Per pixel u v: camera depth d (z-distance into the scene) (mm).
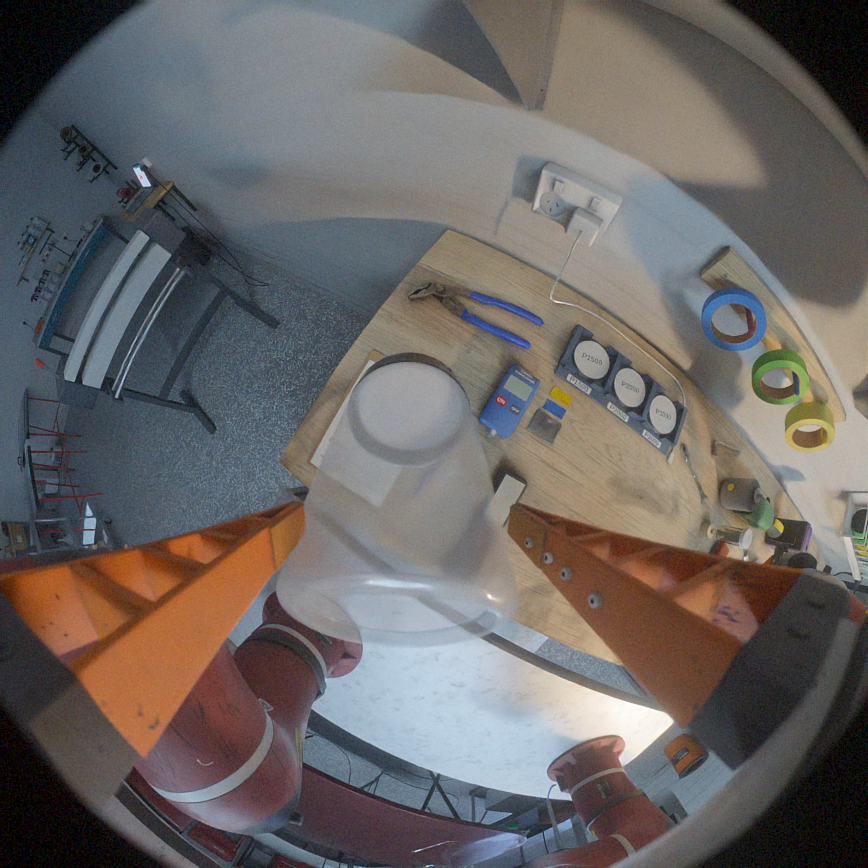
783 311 162
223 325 1562
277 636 283
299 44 139
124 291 617
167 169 639
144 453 1492
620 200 243
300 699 213
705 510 382
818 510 266
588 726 310
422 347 467
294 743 140
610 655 359
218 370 1511
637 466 411
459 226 502
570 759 278
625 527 398
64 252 888
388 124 304
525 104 176
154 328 1666
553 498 417
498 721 335
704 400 413
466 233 513
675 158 145
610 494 409
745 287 195
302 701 213
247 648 246
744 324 246
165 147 456
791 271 123
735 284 206
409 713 350
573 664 1107
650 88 89
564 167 255
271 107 292
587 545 61
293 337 1489
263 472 1388
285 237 985
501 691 348
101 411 1633
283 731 138
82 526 1490
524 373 417
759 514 301
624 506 403
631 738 282
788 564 158
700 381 421
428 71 184
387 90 232
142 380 1595
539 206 322
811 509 292
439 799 925
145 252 639
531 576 401
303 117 319
